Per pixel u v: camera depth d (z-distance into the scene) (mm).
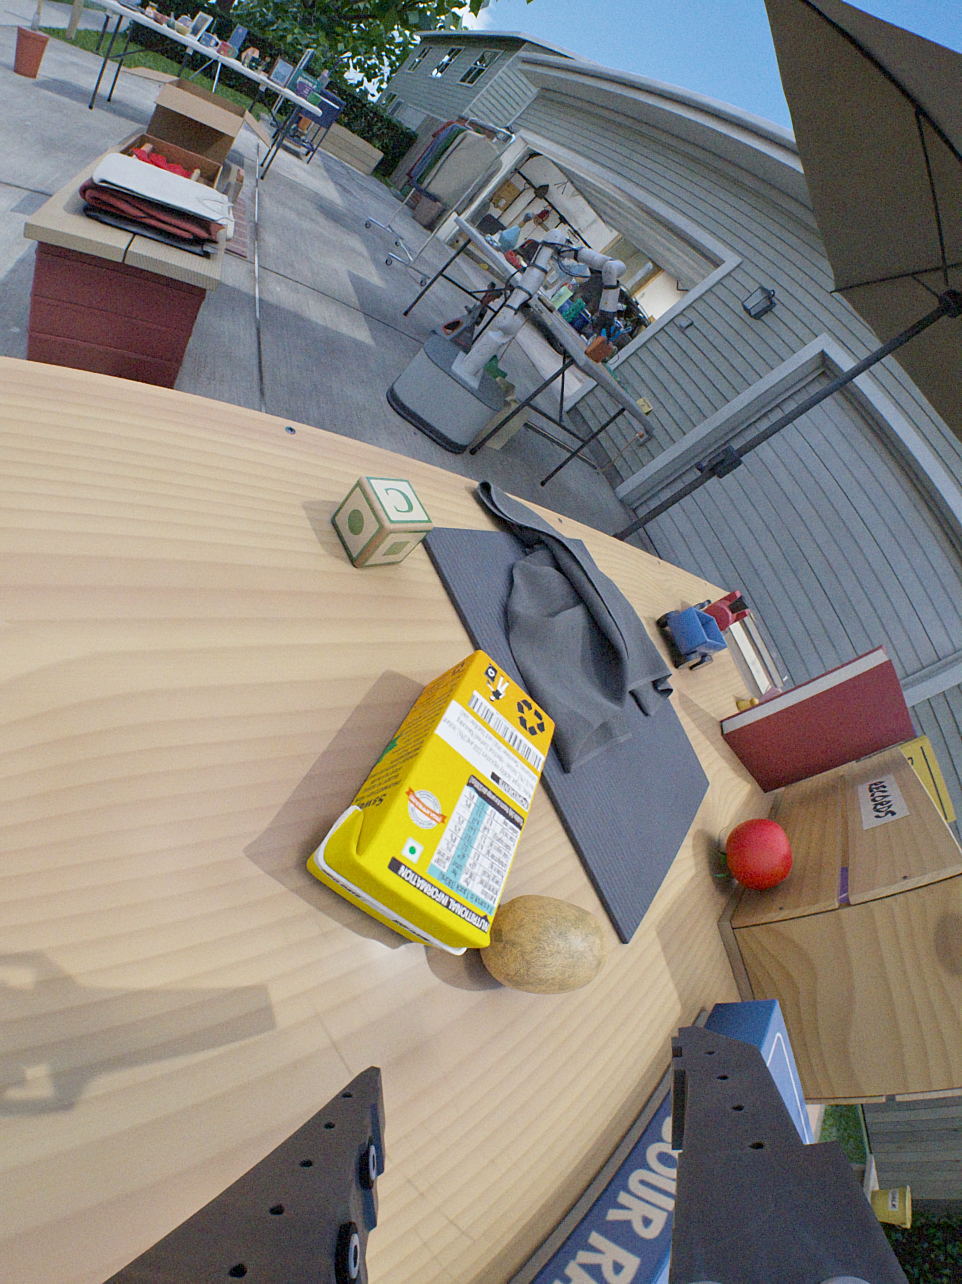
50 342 689
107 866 94
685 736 390
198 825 118
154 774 116
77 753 102
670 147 2935
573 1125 138
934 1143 1501
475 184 2521
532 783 169
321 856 119
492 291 2413
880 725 399
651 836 275
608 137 3400
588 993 183
